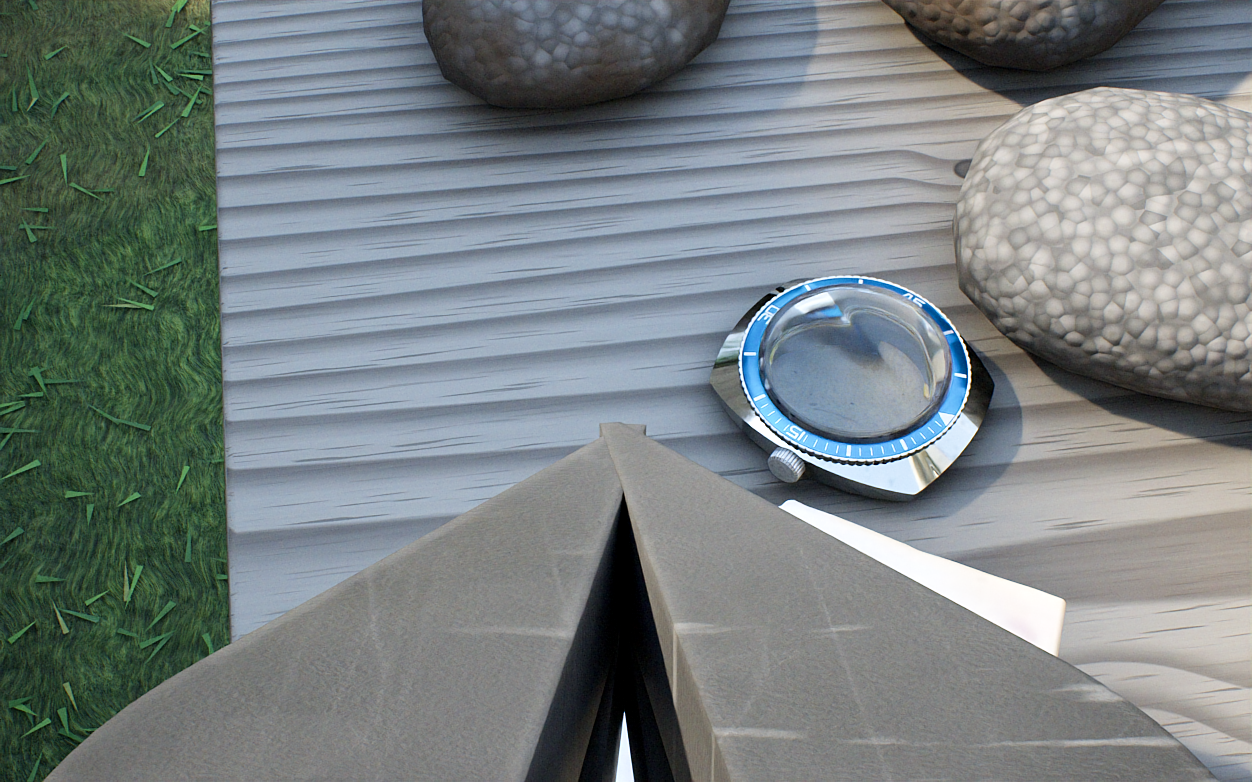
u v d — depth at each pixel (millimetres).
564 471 131
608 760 127
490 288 379
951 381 354
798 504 307
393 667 96
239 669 95
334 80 410
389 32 418
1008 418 362
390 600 105
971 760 85
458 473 354
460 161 397
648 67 392
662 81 411
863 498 352
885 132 403
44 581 1293
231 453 356
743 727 89
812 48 416
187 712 90
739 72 412
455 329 373
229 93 408
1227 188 351
